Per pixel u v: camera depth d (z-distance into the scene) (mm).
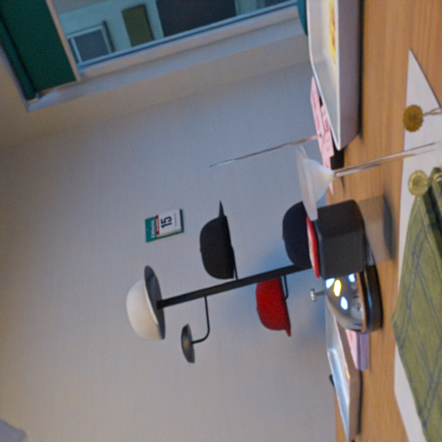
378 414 685
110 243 2730
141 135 3074
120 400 2303
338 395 947
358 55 462
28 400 2381
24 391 2406
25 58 2979
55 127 3190
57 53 2986
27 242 2832
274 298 2007
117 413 2277
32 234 2854
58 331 2529
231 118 3012
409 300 370
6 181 3086
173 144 2993
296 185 2700
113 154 3039
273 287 2015
